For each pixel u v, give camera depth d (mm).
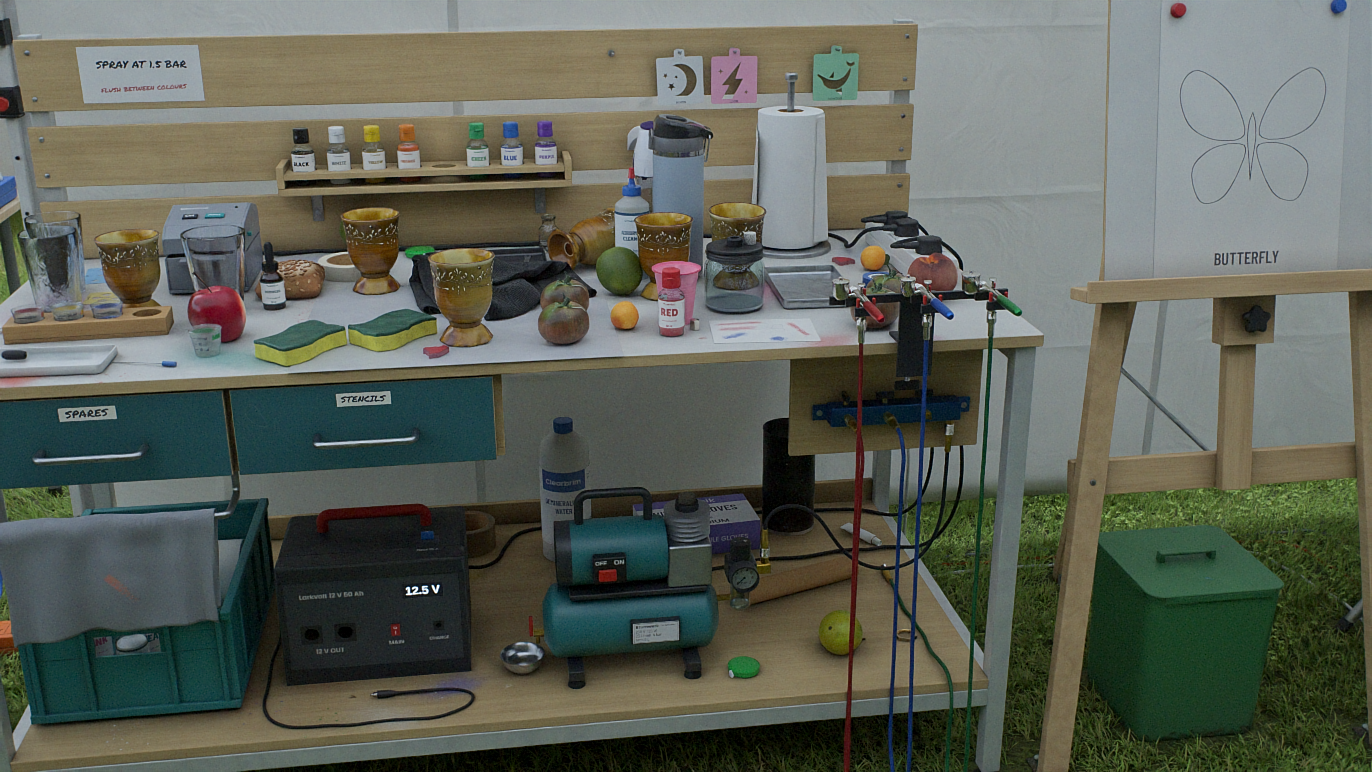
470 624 2217
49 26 2387
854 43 2387
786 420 2606
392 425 1824
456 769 2227
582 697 2067
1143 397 2948
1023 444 1981
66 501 3214
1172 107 2007
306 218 2351
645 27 2535
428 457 1846
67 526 1762
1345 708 2385
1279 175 2048
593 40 2320
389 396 1809
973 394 2080
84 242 2310
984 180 2732
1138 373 2927
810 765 2222
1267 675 2486
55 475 1780
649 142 2116
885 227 2264
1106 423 2085
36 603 1788
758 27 2354
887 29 2387
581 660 2109
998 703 2128
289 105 2285
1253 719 2355
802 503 2563
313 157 2274
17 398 1735
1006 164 2727
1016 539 2033
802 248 2336
